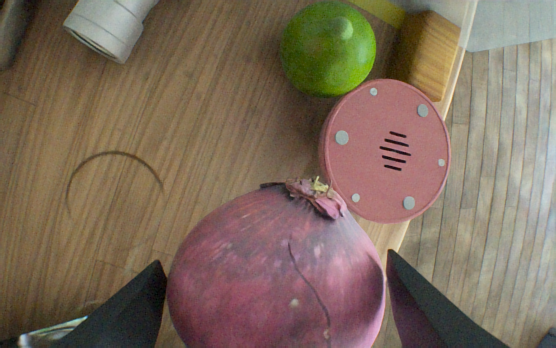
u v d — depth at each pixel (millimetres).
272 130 229
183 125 212
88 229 198
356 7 240
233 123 221
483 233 1486
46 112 186
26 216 185
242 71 220
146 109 204
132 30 172
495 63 1433
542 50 1537
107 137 198
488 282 1533
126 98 200
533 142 1551
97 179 198
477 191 1450
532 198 1582
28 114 182
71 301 196
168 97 208
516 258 1585
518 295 1626
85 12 156
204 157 217
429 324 74
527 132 1531
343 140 198
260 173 229
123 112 200
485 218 1481
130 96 201
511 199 1529
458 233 1436
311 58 177
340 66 177
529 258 1622
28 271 187
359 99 204
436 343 70
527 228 1590
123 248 205
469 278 1486
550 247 1678
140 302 92
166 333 217
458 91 1375
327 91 193
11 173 181
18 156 182
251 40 220
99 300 202
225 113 219
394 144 206
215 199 221
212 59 214
